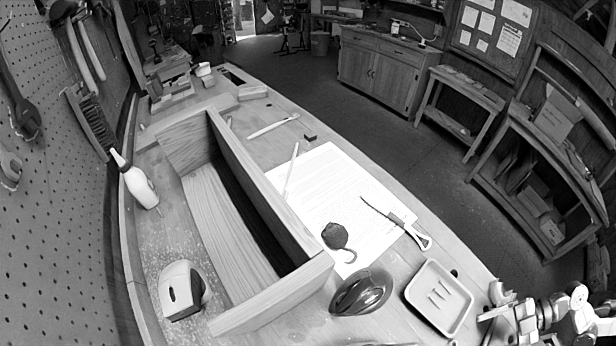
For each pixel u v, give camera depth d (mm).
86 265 178
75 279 139
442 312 259
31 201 97
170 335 237
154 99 713
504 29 853
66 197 184
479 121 1635
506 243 1138
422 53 1477
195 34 2233
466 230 1262
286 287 170
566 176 620
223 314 151
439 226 372
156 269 313
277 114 628
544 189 1048
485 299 256
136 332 219
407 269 321
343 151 514
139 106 778
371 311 267
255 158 500
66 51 188
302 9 3291
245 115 630
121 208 347
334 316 278
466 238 1219
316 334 259
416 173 1637
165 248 343
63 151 198
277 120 605
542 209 951
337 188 438
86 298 142
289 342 251
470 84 1329
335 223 359
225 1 4125
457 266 312
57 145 180
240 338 251
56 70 162
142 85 920
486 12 895
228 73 939
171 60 1343
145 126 640
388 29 1940
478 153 1810
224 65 1017
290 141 539
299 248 209
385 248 349
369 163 487
